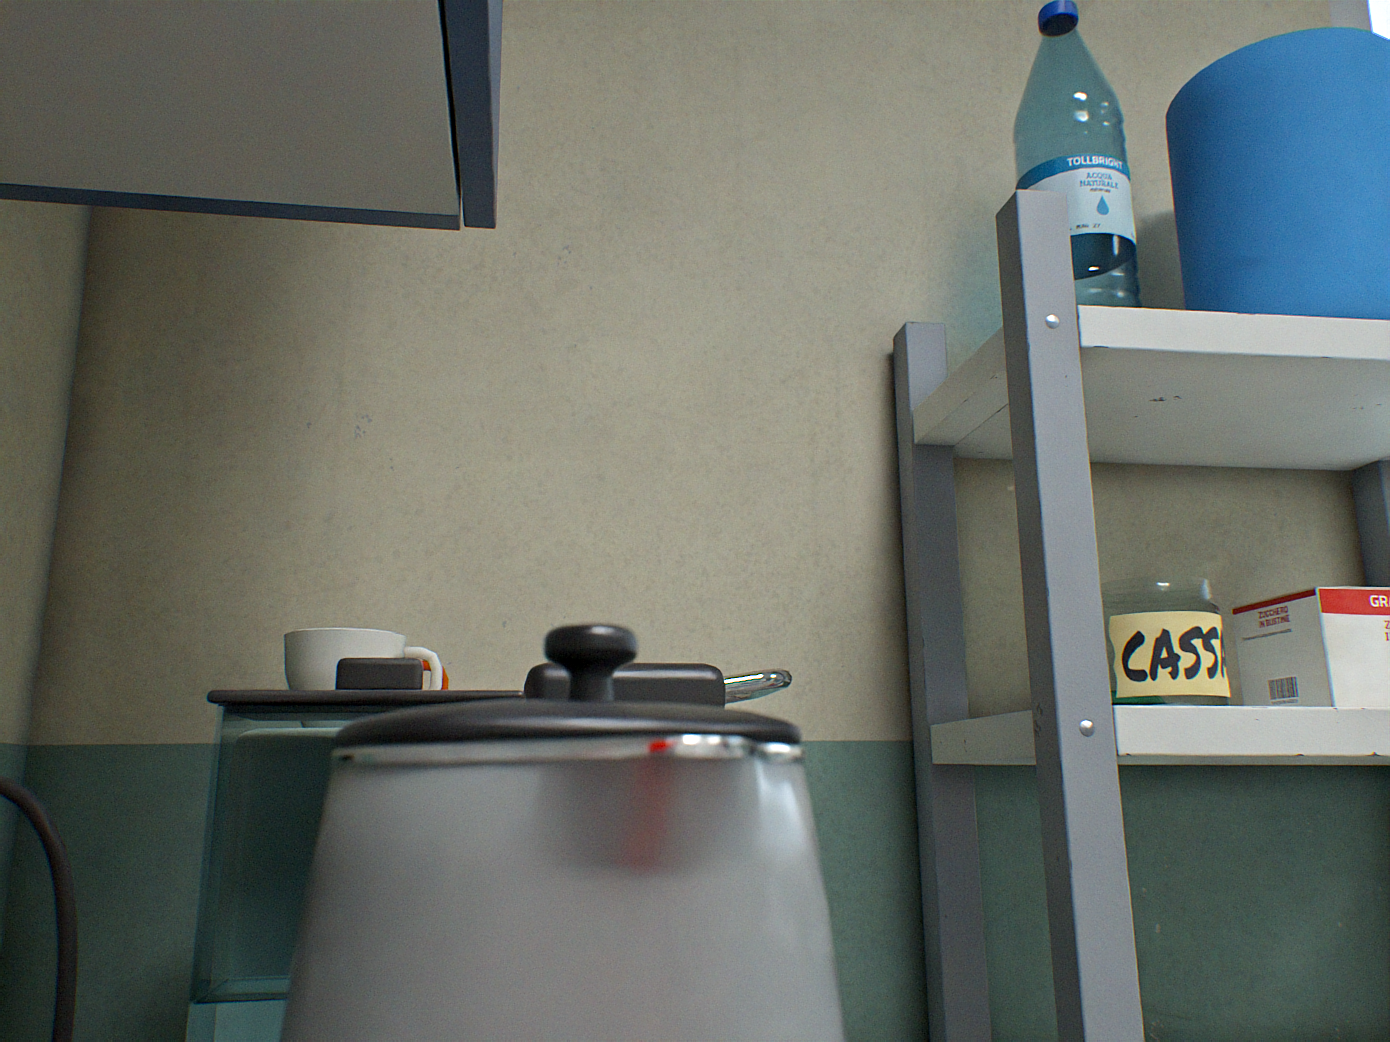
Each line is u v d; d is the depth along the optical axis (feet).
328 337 3.141
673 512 3.174
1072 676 2.297
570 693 0.943
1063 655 2.304
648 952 0.747
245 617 2.944
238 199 2.029
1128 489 3.397
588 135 3.395
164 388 3.044
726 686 2.143
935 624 3.051
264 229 3.183
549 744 0.777
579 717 0.849
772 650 3.128
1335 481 3.504
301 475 3.046
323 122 1.798
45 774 2.795
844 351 3.361
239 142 1.853
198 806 2.828
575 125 3.396
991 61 3.663
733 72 3.515
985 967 2.870
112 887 2.761
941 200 3.523
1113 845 2.232
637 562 3.128
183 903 2.776
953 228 3.507
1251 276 2.904
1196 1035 3.065
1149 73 3.741
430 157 1.897
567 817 0.765
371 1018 0.761
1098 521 3.359
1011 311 2.536
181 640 2.909
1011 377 2.526
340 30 1.584
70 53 1.635
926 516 3.117
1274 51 2.966
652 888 0.760
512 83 3.396
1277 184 2.898
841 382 3.338
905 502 3.197
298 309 3.146
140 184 1.980
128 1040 2.696
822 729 3.100
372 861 0.803
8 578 2.668
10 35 1.597
